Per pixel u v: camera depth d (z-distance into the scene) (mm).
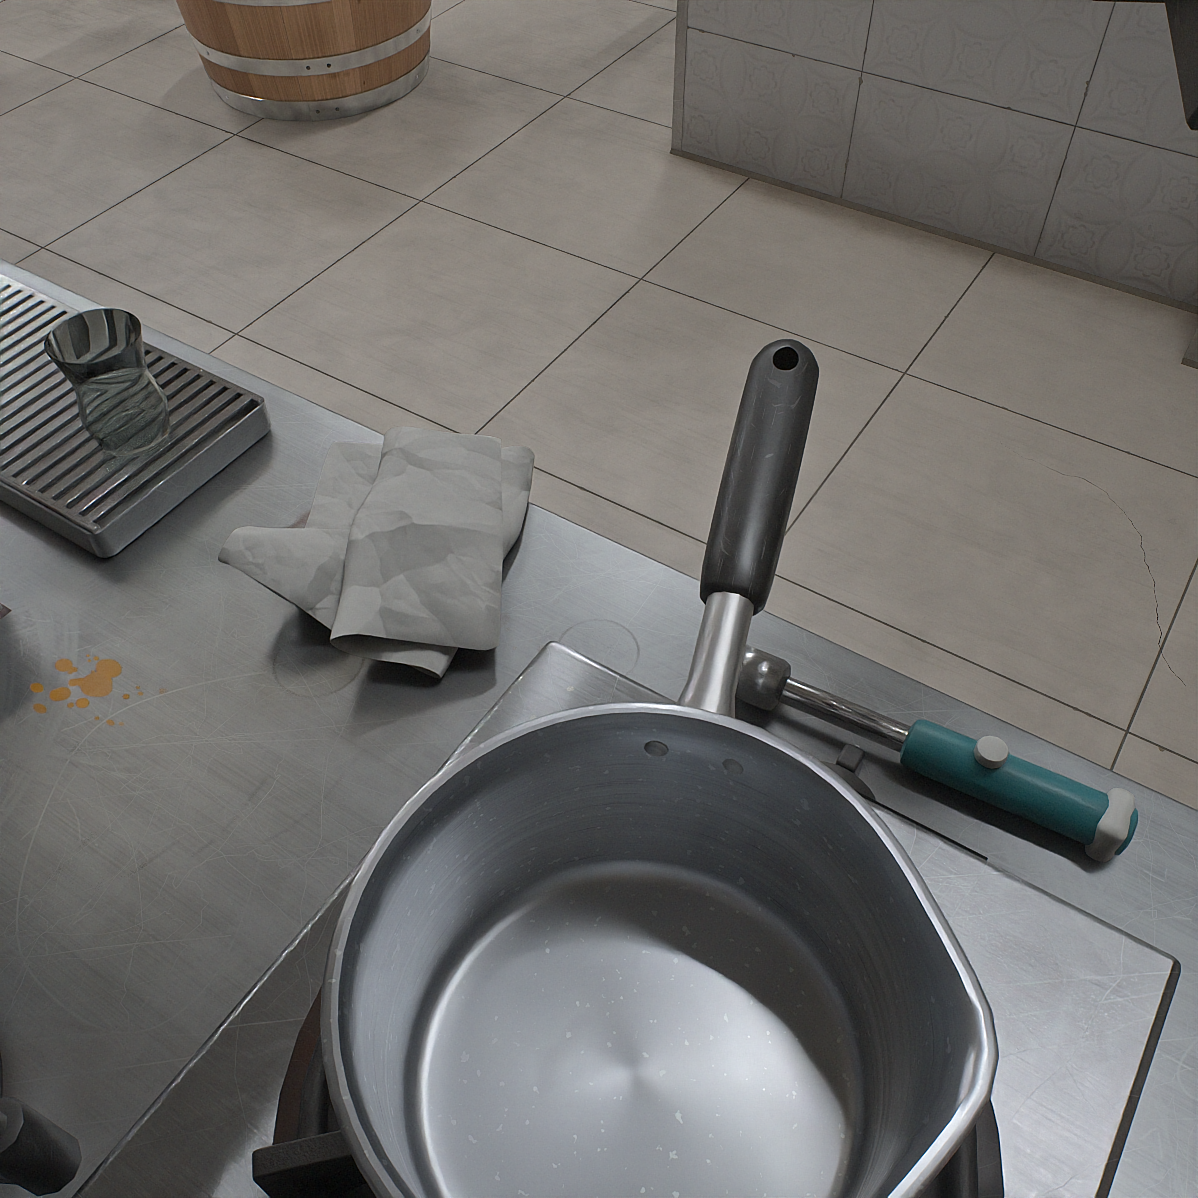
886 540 1896
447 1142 355
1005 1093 404
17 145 2824
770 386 420
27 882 554
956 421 2089
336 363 2232
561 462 2034
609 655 639
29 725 614
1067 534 1898
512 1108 362
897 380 2169
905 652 1741
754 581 379
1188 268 2251
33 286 886
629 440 2069
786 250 2464
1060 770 585
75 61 3127
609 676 528
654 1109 361
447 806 340
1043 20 2103
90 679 634
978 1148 390
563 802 378
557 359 2228
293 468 745
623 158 2733
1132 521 1915
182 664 640
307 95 2818
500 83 2999
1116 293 2341
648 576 677
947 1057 291
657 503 1962
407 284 2404
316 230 2547
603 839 401
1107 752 1618
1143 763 1605
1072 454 2026
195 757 599
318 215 2588
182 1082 411
